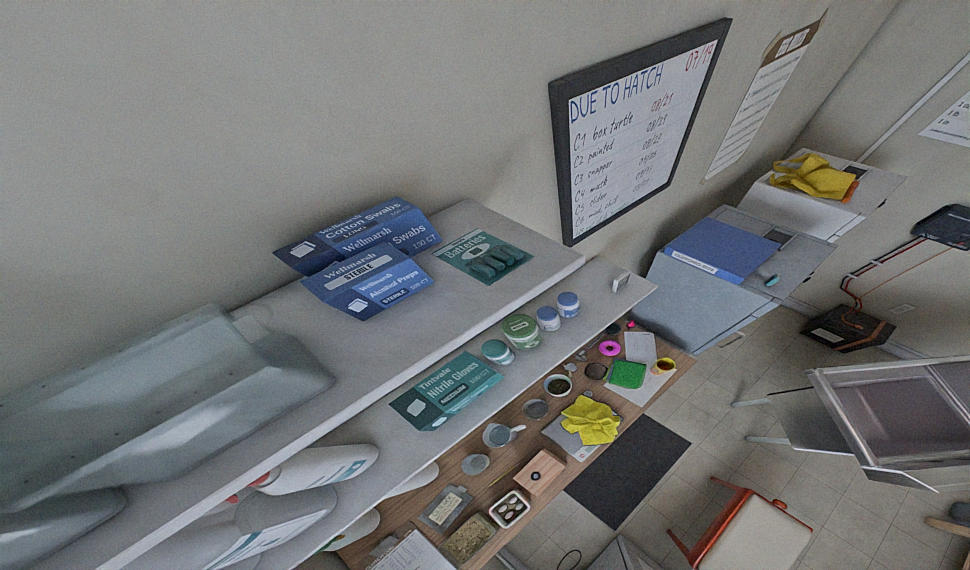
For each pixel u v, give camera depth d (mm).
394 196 351
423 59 273
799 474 1761
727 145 917
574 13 331
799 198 1069
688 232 920
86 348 268
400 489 818
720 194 1291
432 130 324
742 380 2072
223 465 237
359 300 283
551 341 729
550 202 553
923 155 1239
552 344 725
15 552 210
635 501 1703
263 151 249
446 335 296
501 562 1473
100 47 172
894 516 1644
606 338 1302
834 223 1069
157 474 235
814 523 1635
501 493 999
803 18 659
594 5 339
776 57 707
